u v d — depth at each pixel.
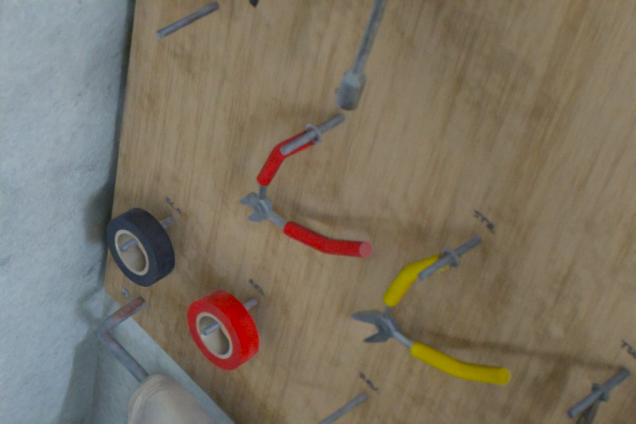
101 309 1.782
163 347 1.674
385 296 1.271
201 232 1.503
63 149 1.515
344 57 1.219
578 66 1.043
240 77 1.334
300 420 1.534
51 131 1.482
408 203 1.246
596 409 1.155
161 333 1.662
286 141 1.274
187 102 1.413
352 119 1.248
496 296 1.220
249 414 1.604
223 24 1.315
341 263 1.354
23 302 1.660
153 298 1.638
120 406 1.872
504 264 1.195
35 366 1.772
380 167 1.251
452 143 1.173
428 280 1.275
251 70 1.317
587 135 1.067
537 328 1.202
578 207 1.106
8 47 1.356
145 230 1.500
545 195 1.125
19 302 1.655
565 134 1.082
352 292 1.363
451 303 1.267
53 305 1.706
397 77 1.184
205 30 1.339
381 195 1.267
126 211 1.527
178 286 1.586
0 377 1.737
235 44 1.316
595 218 1.099
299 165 1.331
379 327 1.298
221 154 1.412
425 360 1.269
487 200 1.175
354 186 1.288
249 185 1.403
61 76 1.434
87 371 1.863
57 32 1.386
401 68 1.175
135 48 1.434
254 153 1.373
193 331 1.503
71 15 1.383
